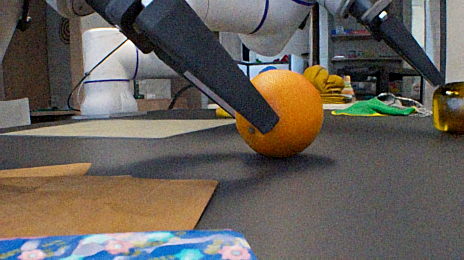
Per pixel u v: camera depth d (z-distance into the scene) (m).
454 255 0.104
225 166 0.258
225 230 0.132
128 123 0.709
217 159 0.287
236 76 0.216
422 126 0.569
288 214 0.152
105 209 0.154
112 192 0.182
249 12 0.505
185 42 0.194
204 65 0.205
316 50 4.294
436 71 0.423
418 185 0.192
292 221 0.143
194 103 4.784
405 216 0.143
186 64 0.202
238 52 5.208
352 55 3.974
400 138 0.406
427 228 0.128
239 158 0.289
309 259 0.109
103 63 1.001
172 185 0.197
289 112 0.246
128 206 0.159
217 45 0.203
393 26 0.414
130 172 0.244
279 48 0.613
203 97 4.702
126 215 0.147
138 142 0.412
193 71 0.206
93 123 0.764
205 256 0.108
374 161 0.266
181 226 0.135
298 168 0.246
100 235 0.120
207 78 0.210
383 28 0.421
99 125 0.690
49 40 3.369
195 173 0.237
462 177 0.207
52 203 0.160
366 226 0.134
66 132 0.564
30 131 0.632
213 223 0.143
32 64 3.259
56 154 0.340
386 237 0.123
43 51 3.363
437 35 1.907
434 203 0.158
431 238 0.119
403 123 0.628
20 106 2.364
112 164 0.276
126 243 0.114
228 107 0.313
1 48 0.293
